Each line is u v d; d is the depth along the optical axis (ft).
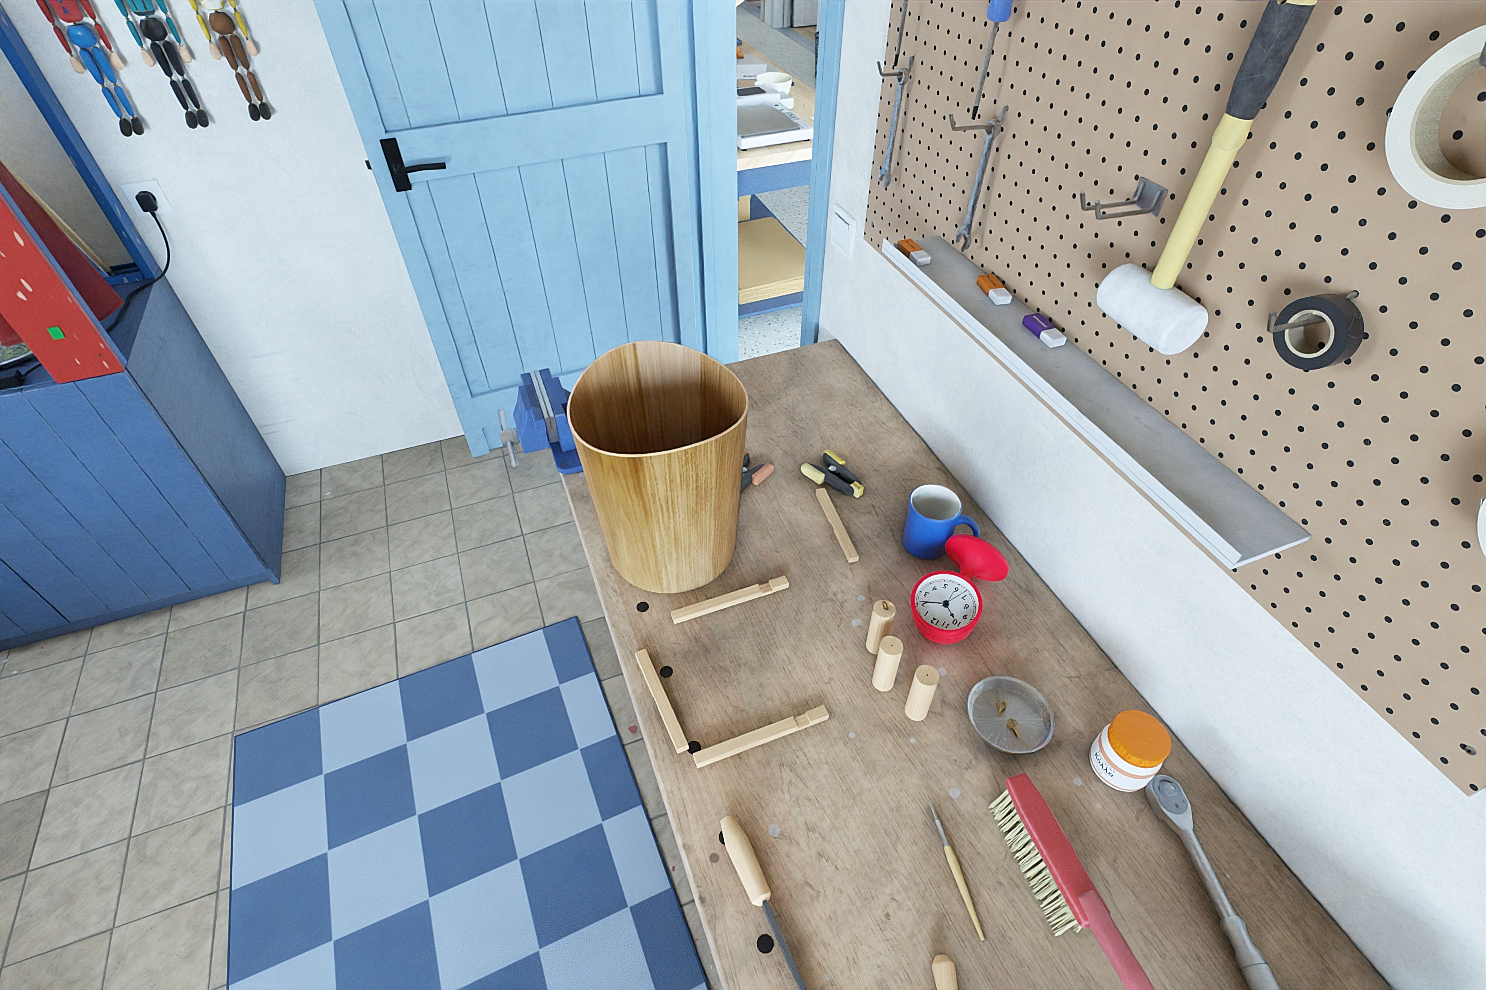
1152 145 2.497
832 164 4.763
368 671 6.726
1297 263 2.157
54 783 6.007
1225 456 2.545
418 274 7.067
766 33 21.565
